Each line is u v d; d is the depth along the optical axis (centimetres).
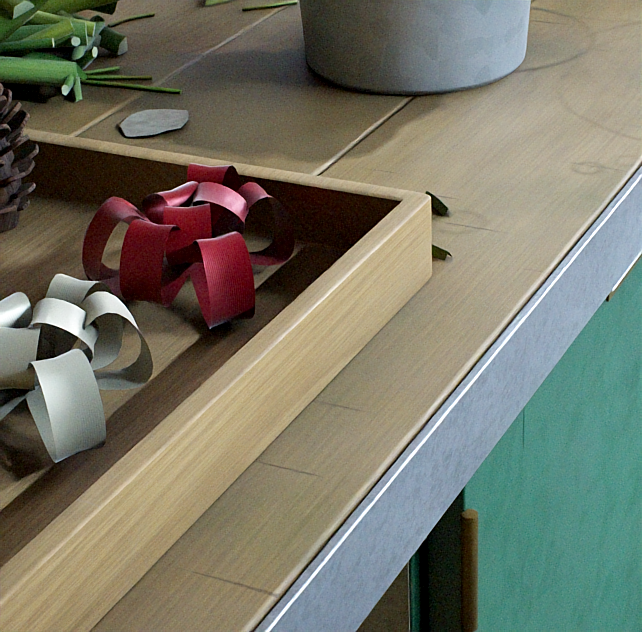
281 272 64.2
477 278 65.2
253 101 83.3
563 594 90.8
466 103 82.0
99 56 90.2
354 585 51.8
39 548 44.3
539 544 84.8
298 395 56.1
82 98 84.5
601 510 95.0
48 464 52.7
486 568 75.0
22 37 85.4
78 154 69.6
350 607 51.8
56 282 55.9
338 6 82.0
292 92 84.2
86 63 84.6
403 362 59.5
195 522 51.2
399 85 82.8
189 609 47.4
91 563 46.0
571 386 85.0
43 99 84.6
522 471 80.0
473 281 65.0
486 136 78.1
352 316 59.0
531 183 73.1
